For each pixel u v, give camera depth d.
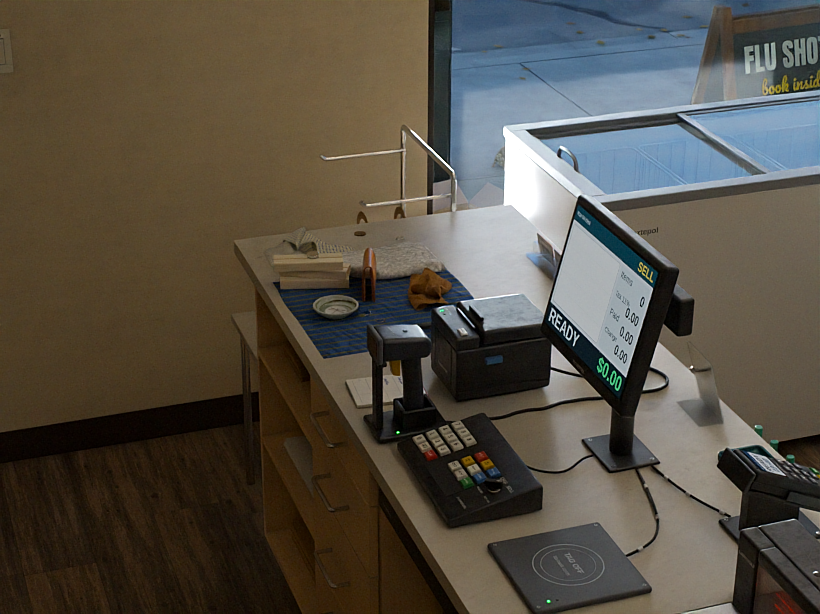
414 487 2.852
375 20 4.532
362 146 4.674
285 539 4.143
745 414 4.657
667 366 3.263
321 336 3.377
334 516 3.370
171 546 4.324
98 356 4.667
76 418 4.724
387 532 3.123
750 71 5.749
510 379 3.136
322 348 3.328
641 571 2.625
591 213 2.854
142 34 4.331
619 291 2.743
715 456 2.949
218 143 4.526
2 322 4.529
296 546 4.106
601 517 2.767
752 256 4.439
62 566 4.240
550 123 4.762
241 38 4.426
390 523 2.987
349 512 3.247
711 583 2.596
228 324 4.763
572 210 4.354
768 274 4.481
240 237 4.664
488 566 2.637
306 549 4.017
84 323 4.612
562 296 2.924
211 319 4.738
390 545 3.137
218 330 4.760
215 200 4.592
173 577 4.197
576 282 2.881
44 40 4.252
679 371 3.244
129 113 4.407
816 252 4.505
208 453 4.756
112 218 4.513
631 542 2.700
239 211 4.630
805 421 4.742
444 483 2.814
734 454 2.663
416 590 3.203
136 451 4.765
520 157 4.651
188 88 4.434
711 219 4.344
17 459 4.711
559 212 4.439
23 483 4.605
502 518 2.764
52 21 4.239
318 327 3.415
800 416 4.728
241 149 4.556
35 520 4.434
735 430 3.034
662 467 2.914
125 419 4.774
